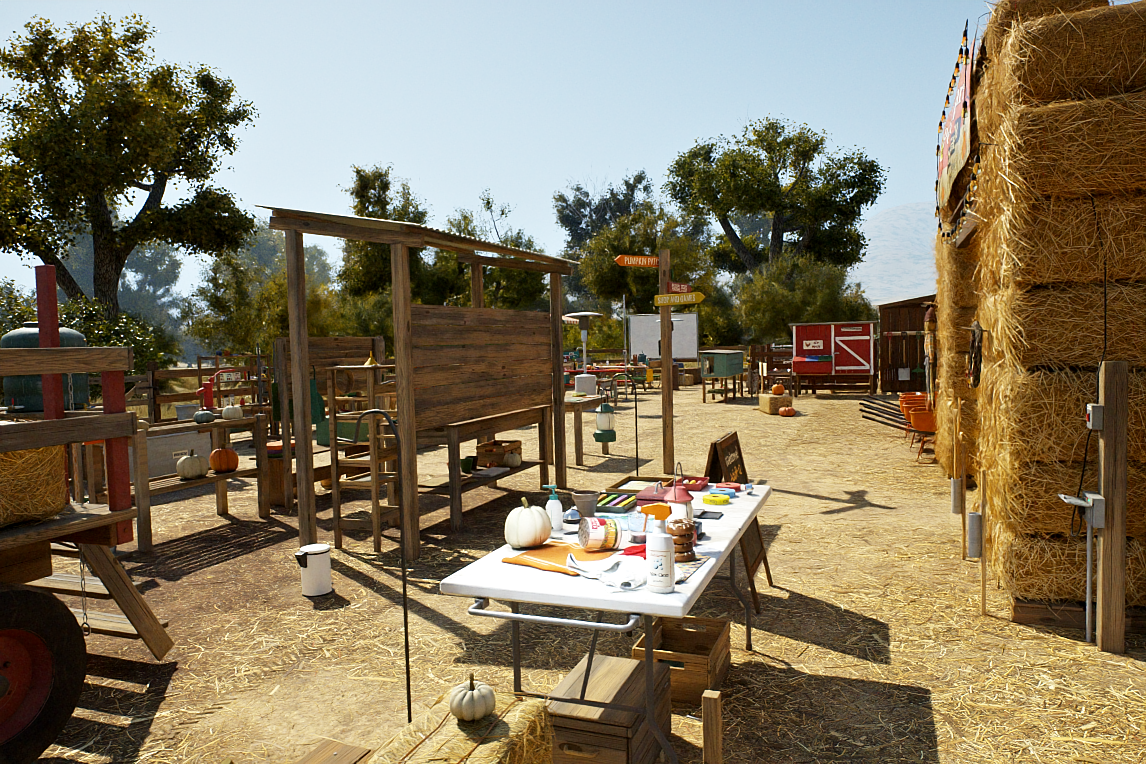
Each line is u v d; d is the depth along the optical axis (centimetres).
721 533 292.0
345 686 344.9
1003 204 390.2
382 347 1692.8
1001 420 400.4
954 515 636.6
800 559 522.7
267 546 597.0
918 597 440.8
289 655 381.8
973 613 413.4
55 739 304.2
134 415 308.0
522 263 803.3
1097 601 365.6
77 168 2640.9
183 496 814.3
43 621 283.9
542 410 791.0
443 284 4445.1
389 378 1826.3
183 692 343.3
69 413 319.9
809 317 3663.8
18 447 266.4
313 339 777.4
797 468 885.9
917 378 1999.5
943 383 762.7
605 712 257.5
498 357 686.0
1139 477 376.6
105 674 365.1
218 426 657.3
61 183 2691.2
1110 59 370.1
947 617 408.6
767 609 428.1
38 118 3193.4
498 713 160.5
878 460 926.7
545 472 794.1
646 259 857.9
